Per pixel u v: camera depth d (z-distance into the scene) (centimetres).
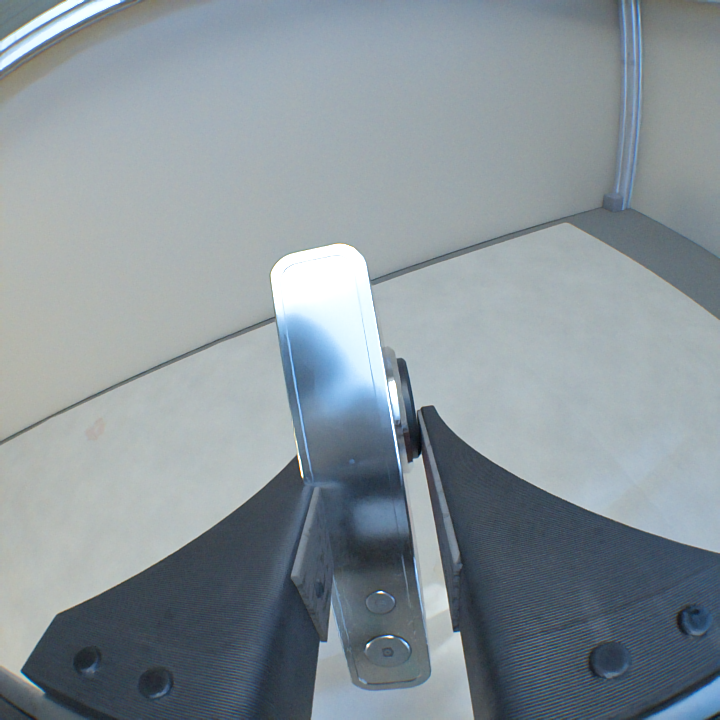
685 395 35.9
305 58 39.5
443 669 23.3
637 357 42.2
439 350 50.3
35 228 38.0
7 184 32.3
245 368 54.8
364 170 52.9
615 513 29.3
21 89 25.9
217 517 37.5
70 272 44.2
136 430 49.3
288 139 46.1
